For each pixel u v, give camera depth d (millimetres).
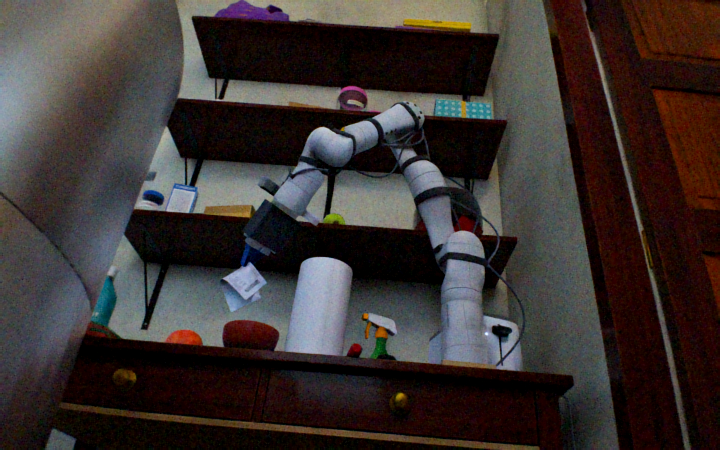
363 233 1512
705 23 1471
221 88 2242
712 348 928
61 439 1454
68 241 387
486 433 970
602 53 1399
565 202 1239
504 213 1852
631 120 1238
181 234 1599
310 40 2072
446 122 1757
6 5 332
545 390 1013
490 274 1658
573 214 1181
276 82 2267
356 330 1651
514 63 1883
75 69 387
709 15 1494
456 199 1622
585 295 1078
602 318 988
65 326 399
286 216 1175
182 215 1520
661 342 921
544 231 1382
